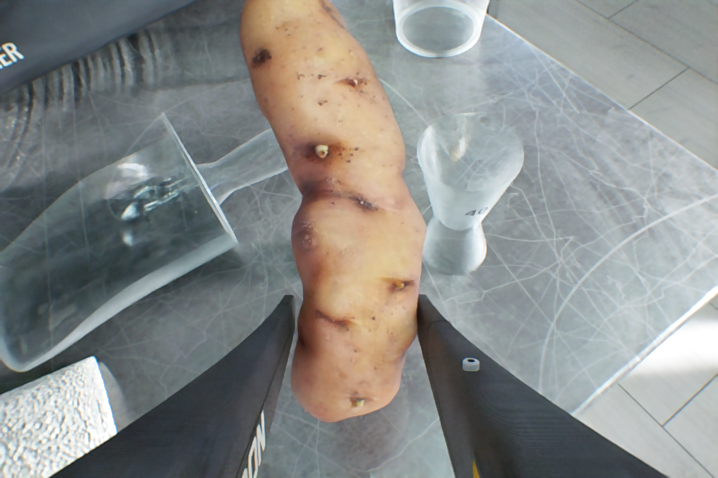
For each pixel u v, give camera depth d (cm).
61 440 21.9
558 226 27.7
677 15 166.9
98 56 38.2
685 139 141.1
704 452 101.5
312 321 13.8
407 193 15.4
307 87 14.1
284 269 27.7
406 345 14.3
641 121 31.0
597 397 23.2
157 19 36.7
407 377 24.2
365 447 22.8
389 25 37.4
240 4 40.1
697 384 108.1
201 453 7.4
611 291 25.6
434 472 22.0
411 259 14.1
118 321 26.9
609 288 25.7
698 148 139.2
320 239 13.7
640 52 159.6
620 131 30.7
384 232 14.0
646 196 28.3
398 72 34.8
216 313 26.7
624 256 26.5
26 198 31.7
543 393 23.3
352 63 14.5
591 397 23.1
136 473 6.8
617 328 24.6
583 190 28.8
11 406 23.1
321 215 13.9
